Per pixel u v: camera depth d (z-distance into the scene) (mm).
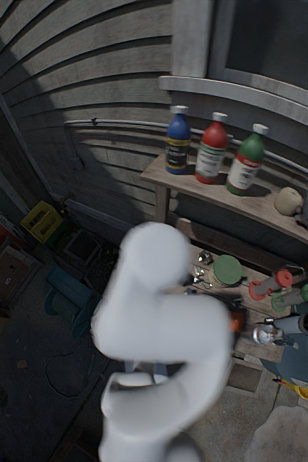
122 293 128
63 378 994
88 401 884
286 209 364
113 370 1082
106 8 208
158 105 464
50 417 736
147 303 128
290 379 471
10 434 546
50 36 301
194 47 245
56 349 1161
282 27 243
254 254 725
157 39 271
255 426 642
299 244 580
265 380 890
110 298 131
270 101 253
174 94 387
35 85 531
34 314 1354
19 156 1162
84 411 820
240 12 267
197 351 110
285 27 238
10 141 1006
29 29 279
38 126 802
